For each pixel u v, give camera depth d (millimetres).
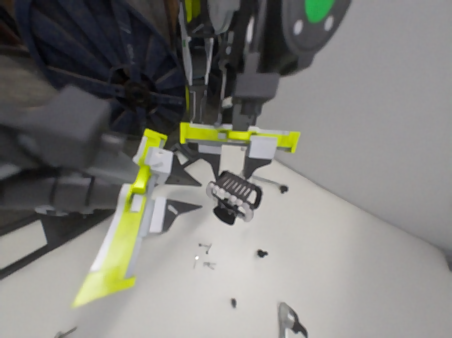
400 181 483
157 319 352
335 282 433
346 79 430
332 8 108
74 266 404
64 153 72
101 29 1058
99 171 97
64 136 62
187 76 387
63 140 64
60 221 433
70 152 71
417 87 381
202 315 360
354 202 601
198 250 440
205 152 193
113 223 120
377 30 375
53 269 402
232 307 373
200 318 357
